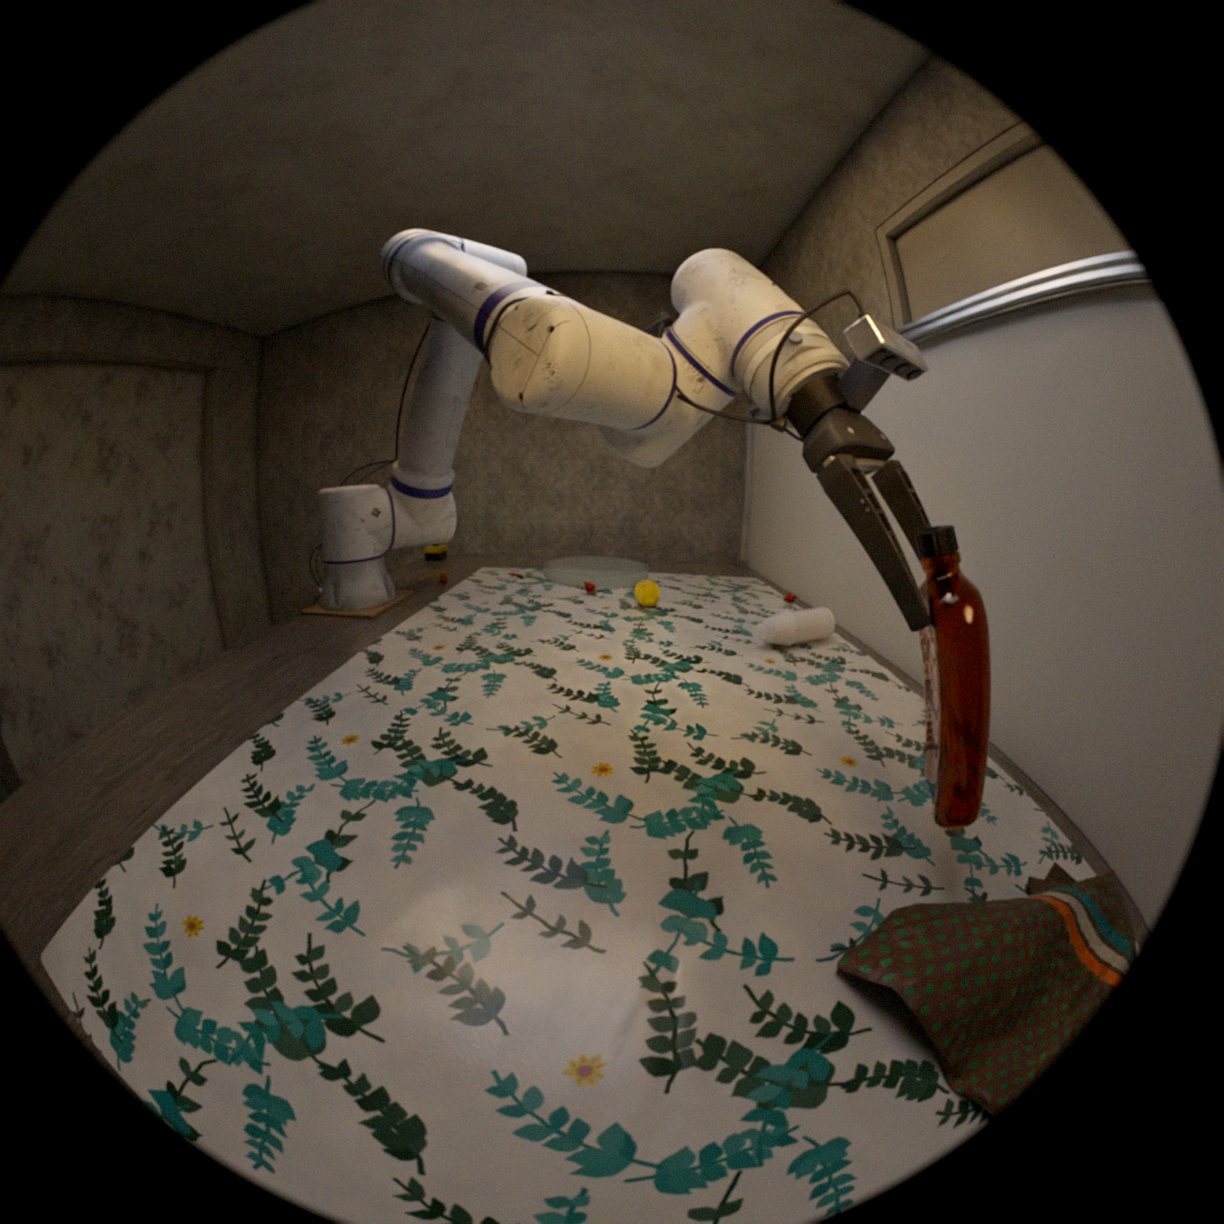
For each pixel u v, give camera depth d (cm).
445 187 85.0
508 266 59.4
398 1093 8.4
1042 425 23.0
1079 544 20.2
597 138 64.4
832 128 36.3
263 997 11.2
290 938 16.6
